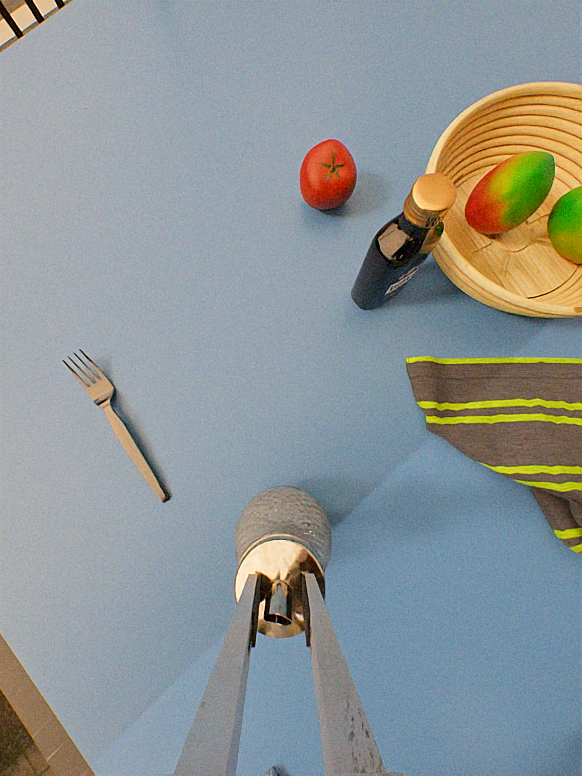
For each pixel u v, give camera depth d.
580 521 0.262
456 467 0.305
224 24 0.396
